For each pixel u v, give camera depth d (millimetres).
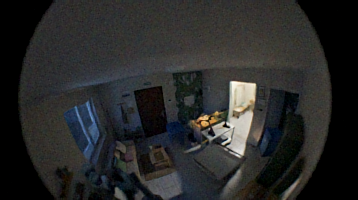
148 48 383
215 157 1351
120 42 244
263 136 2185
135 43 290
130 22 152
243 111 4652
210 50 535
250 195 584
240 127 3603
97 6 64
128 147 2721
